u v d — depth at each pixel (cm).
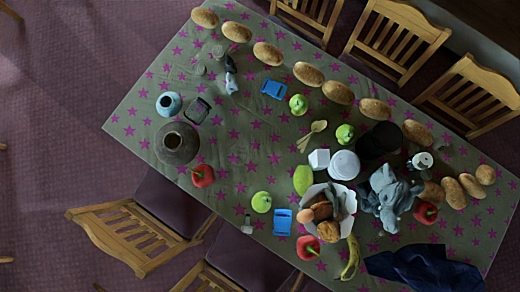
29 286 162.4
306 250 94.9
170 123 101.9
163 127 101.4
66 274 165.0
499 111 191.5
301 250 94.3
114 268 166.8
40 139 184.3
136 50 199.2
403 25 119.6
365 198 99.9
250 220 103.0
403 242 101.4
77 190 177.0
